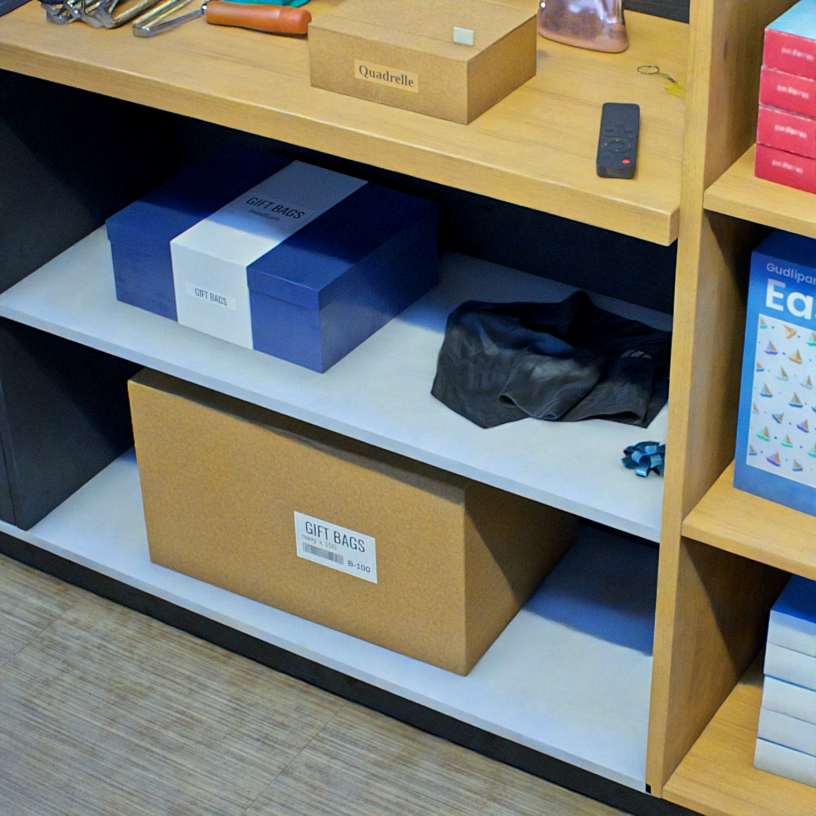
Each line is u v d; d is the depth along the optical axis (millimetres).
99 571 2723
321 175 2578
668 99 2122
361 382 2395
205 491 2579
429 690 2507
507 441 2295
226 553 2624
